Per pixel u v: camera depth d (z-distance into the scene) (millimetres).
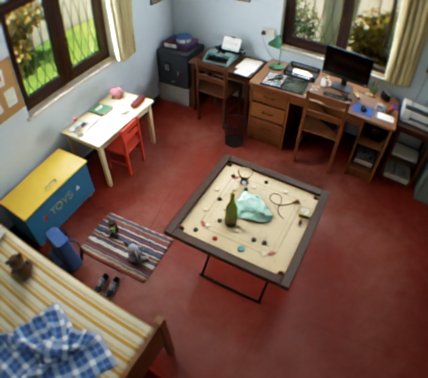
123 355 1853
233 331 2427
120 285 2668
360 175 3463
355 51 4353
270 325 2455
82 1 2753
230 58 3645
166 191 3347
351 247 2912
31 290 2109
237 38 3778
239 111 4160
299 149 3780
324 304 2559
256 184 2501
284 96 3267
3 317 1956
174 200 3270
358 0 4429
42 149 2996
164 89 4301
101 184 3408
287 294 2625
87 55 3153
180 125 4056
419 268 2740
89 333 1919
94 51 3214
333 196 3314
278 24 3412
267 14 3388
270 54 3722
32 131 2801
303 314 2508
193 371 2224
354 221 3105
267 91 3325
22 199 2672
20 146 2736
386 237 2977
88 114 3282
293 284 2683
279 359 2278
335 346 2324
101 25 3112
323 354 2288
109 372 1778
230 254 2080
